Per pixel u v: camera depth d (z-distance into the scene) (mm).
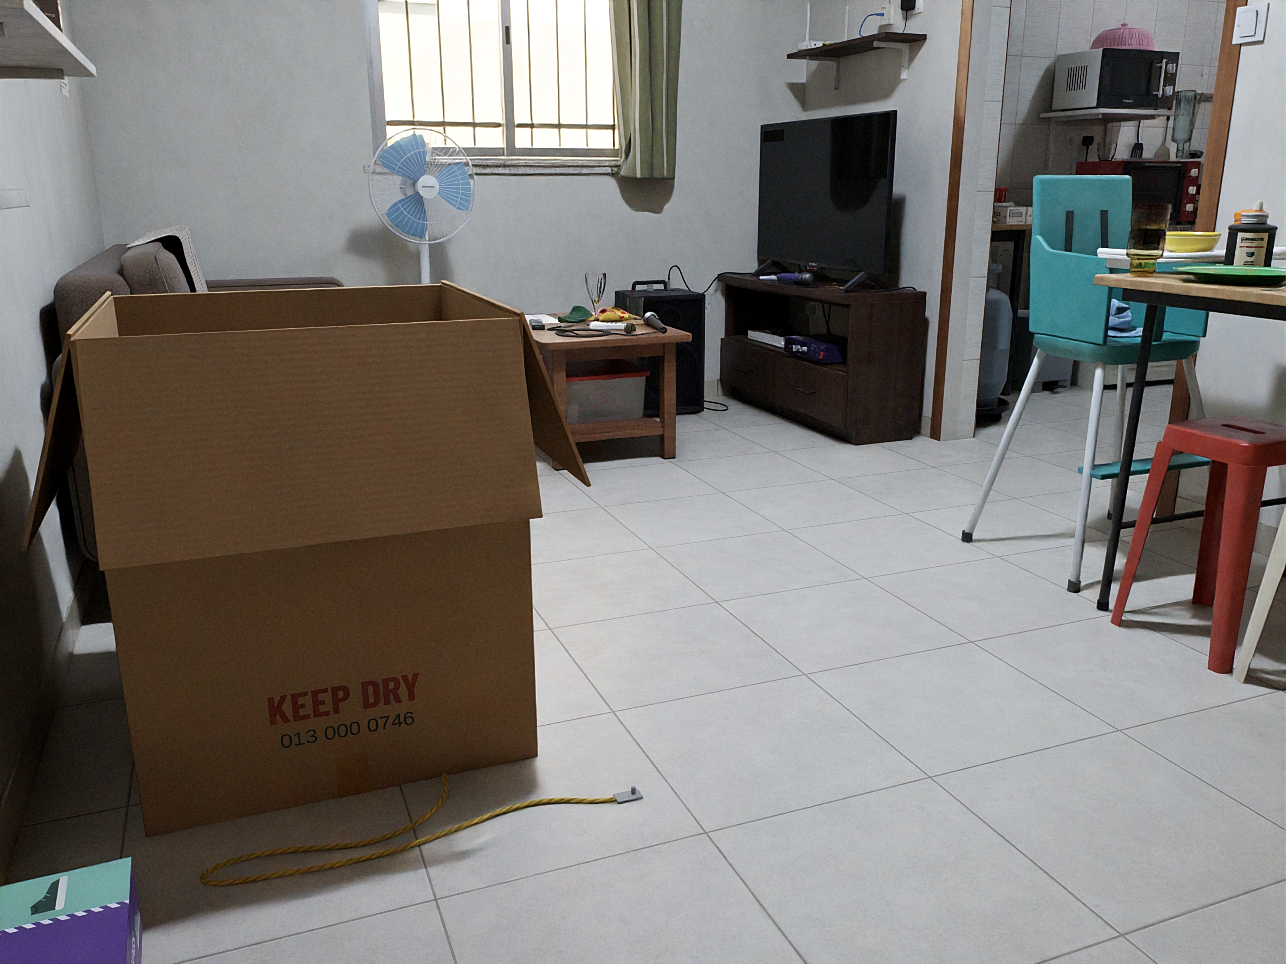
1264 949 1309
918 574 2573
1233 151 2666
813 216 4121
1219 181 2705
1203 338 2806
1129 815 1588
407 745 1659
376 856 1487
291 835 1543
